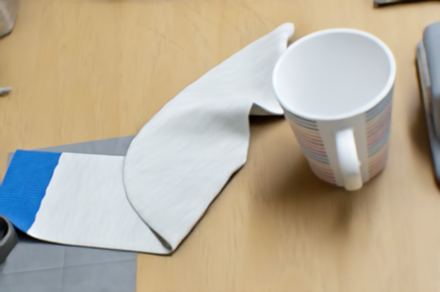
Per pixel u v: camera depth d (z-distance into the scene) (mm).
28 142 1081
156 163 1016
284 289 906
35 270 983
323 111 973
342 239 921
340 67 946
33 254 994
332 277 901
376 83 933
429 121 954
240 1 1123
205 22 1118
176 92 1070
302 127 894
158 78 1088
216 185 975
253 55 1060
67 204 1016
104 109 1081
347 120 869
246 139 1006
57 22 1176
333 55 939
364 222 925
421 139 962
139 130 1053
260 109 1001
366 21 1062
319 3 1093
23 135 1088
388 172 950
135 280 949
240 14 1112
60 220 1007
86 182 1027
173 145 1026
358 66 938
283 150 994
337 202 945
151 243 966
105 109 1081
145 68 1101
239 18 1109
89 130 1069
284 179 974
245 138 1006
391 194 935
